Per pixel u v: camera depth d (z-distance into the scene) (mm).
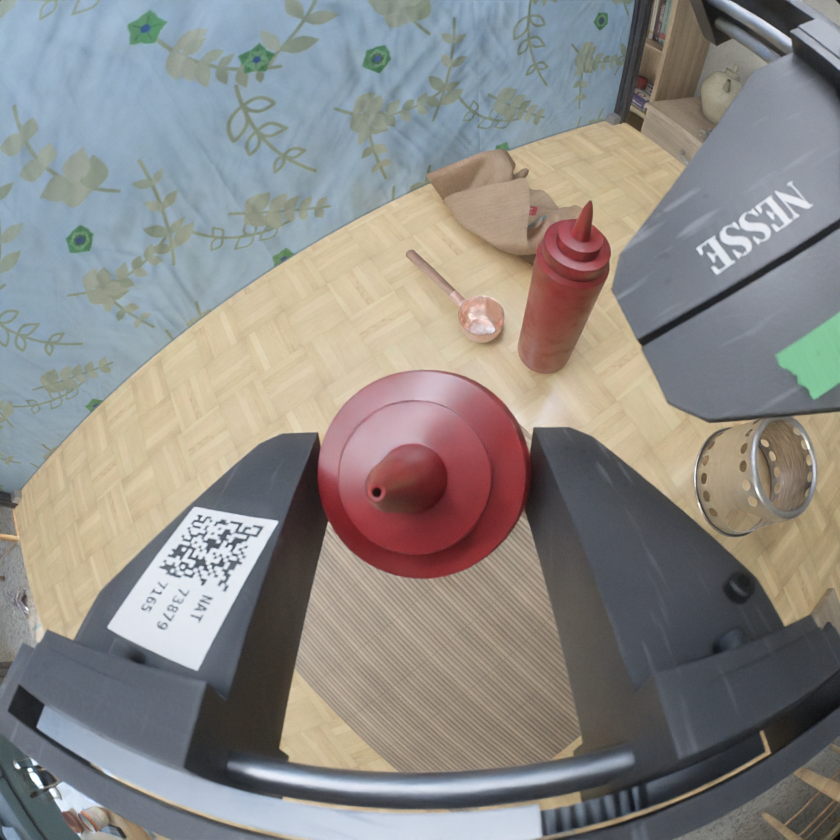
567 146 500
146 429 440
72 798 496
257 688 52
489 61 345
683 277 53
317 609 354
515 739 293
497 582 344
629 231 441
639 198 457
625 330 402
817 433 332
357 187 443
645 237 57
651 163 478
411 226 476
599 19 311
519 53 345
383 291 450
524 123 465
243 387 437
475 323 423
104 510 416
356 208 473
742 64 644
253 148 322
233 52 218
